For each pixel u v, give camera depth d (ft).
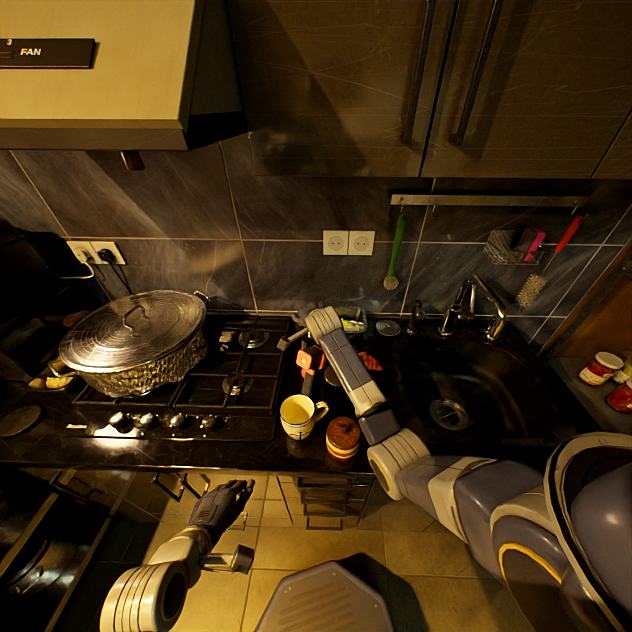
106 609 0.951
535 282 2.935
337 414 2.460
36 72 0.841
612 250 2.866
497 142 1.401
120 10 0.880
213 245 2.969
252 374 2.623
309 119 1.361
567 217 2.650
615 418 3.194
